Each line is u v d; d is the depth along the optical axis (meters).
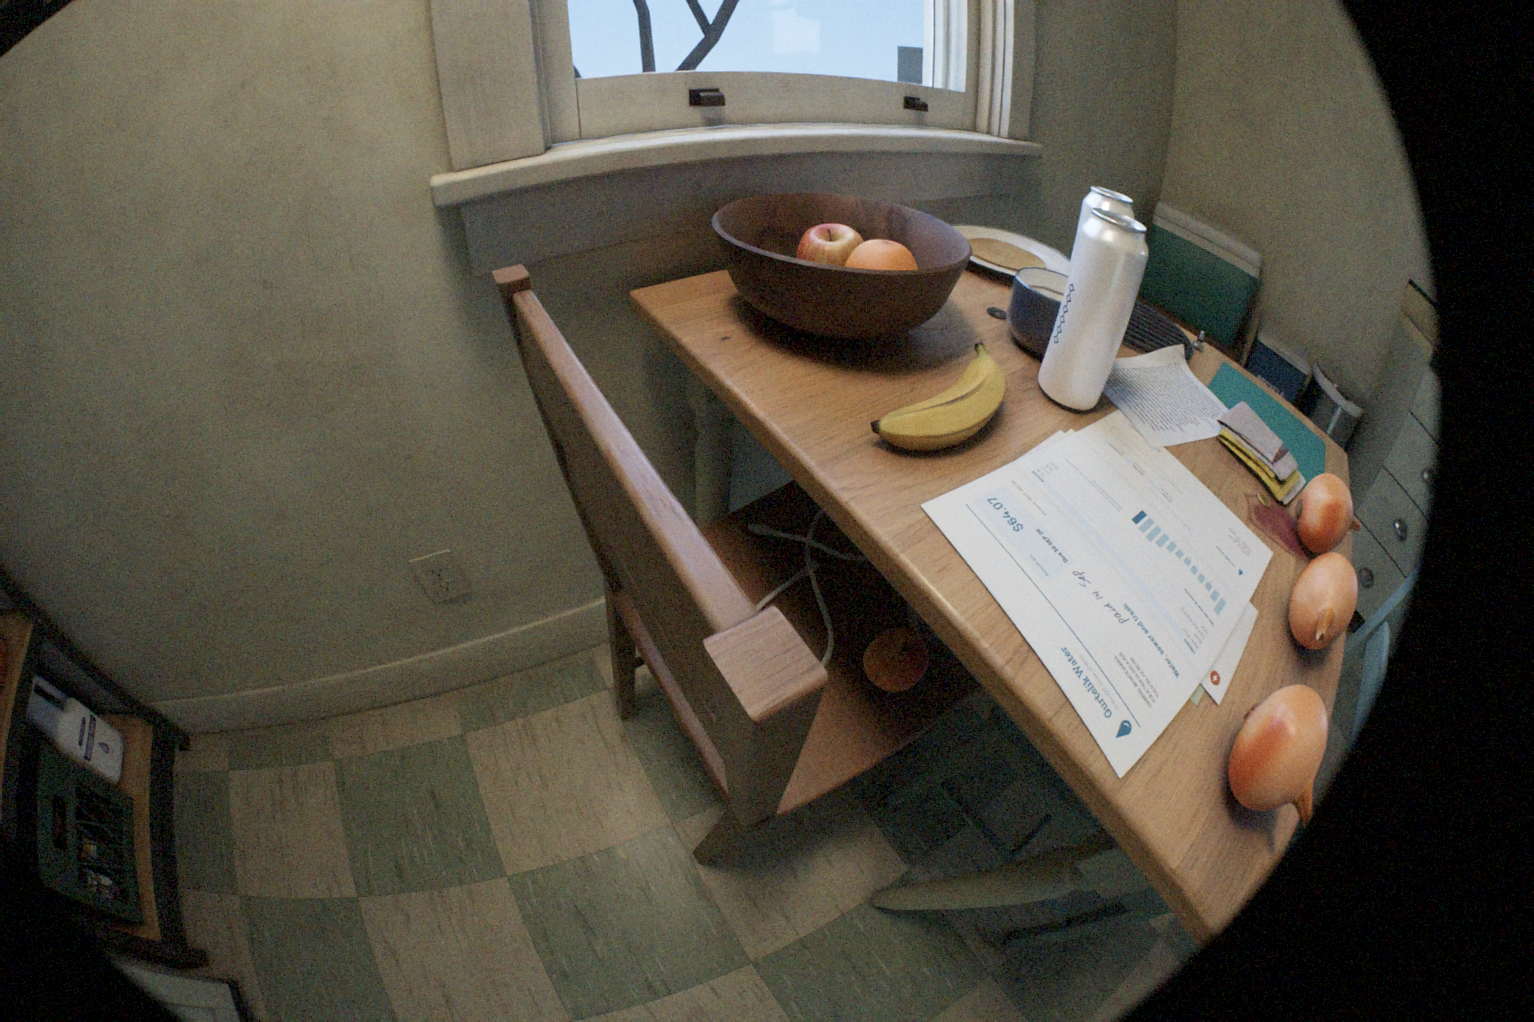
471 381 0.596
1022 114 0.720
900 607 0.532
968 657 0.216
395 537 0.661
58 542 0.388
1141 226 0.269
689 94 0.568
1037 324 0.399
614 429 0.222
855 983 0.346
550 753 0.775
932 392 0.392
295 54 0.338
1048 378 0.362
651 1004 0.361
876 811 0.620
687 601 0.159
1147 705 0.141
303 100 0.365
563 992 0.377
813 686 0.113
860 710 0.434
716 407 0.606
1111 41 0.758
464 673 0.860
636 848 0.618
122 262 0.335
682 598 0.164
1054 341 0.352
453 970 0.388
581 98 0.525
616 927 0.491
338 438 0.555
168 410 0.431
